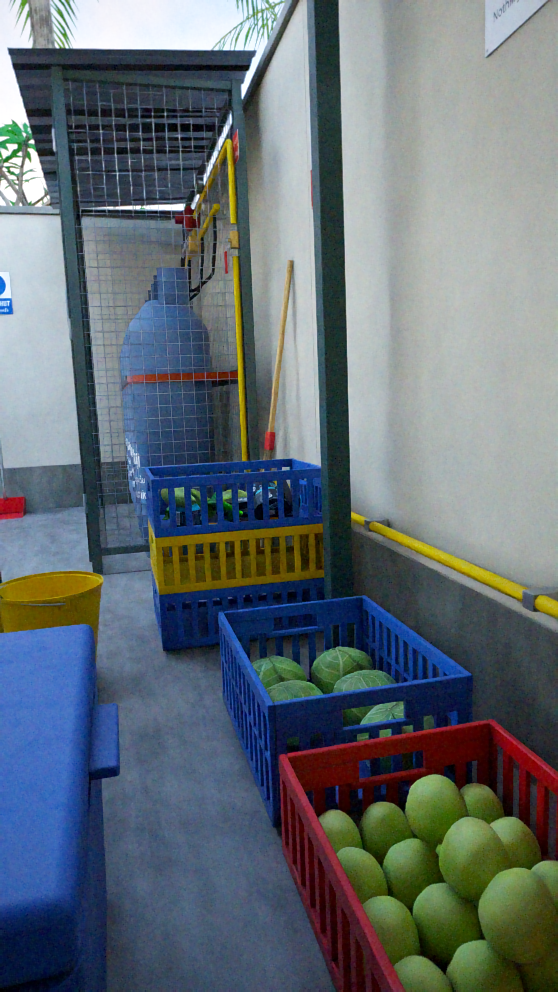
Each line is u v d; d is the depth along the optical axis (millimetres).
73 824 491
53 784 538
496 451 1241
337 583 1722
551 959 722
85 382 2677
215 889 973
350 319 1917
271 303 2788
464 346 1323
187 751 1359
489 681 1315
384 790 1144
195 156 3667
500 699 1280
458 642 1425
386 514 1769
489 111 1182
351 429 1977
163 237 4618
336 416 1661
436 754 1064
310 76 1578
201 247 3338
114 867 1028
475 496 1325
